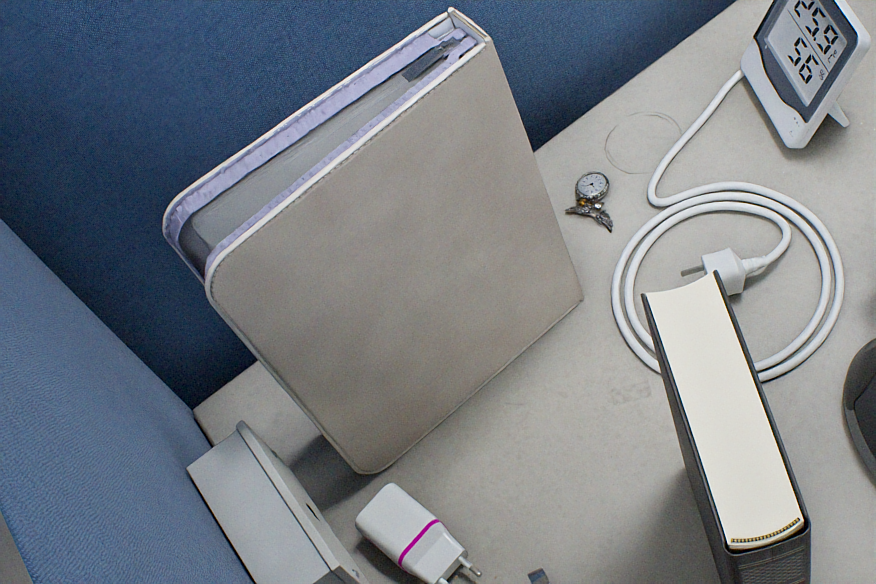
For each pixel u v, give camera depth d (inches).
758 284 31.14
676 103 35.30
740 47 35.71
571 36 35.27
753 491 19.42
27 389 18.91
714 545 23.51
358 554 30.55
